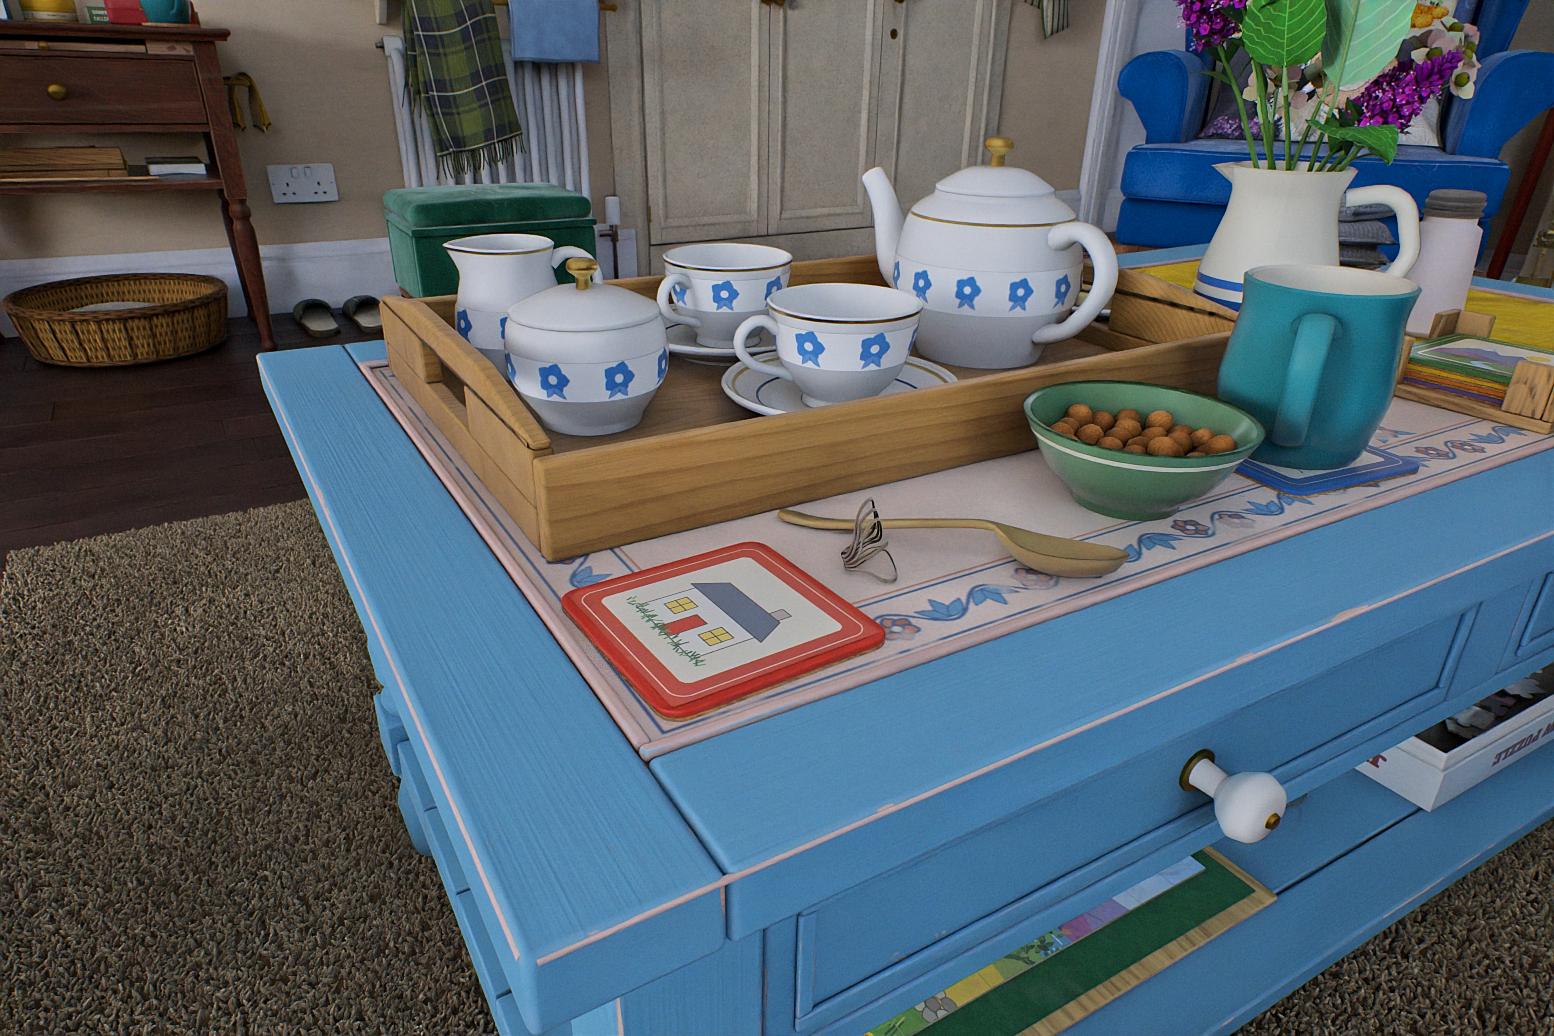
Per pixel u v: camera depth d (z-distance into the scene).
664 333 0.553
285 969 0.760
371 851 0.875
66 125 1.953
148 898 0.822
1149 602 0.404
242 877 0.842
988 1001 0.581
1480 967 0.784
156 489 1.588
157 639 1.159
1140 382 0.535
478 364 0.477
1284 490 0.514
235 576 1.308
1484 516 0.486
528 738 0.318
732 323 0.672
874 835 0.293
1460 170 1.974
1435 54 0.630
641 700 0.343
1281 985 0.604
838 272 0.834
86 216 2.354
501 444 0.458
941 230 0.646
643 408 0.562
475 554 0.432
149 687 1.075
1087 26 3.648
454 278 2.251
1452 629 0.525
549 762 0.307
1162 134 2.344
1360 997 0.759
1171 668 0.361
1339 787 0.765
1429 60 0.635
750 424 0.461
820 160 3.267
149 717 1.029
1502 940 0.808
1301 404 0.489
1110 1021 0.577
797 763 0.309
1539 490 0.516
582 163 2.766
